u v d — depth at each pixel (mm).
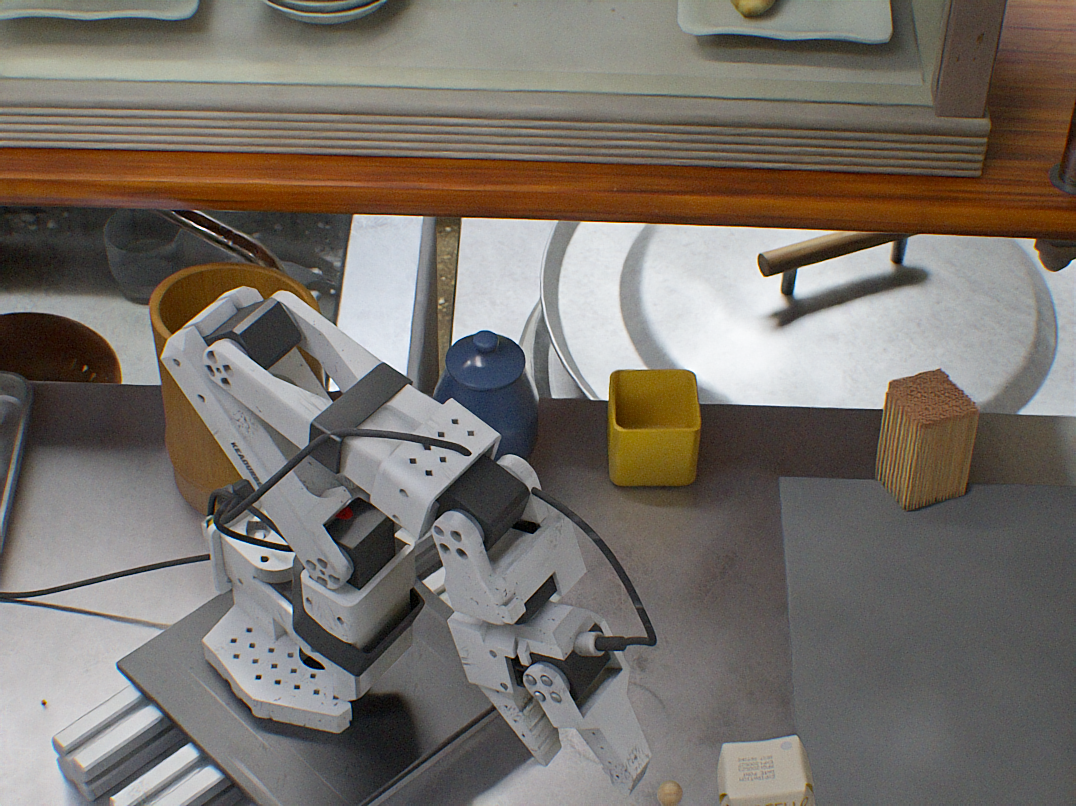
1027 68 1281
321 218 1831
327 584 1023
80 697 1161
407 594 1071
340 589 1028
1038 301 1684
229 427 987
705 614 1211
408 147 1199
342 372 974
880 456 1270
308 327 978
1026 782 1128
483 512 928
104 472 1278
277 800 1074
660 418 1306
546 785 1127
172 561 1177
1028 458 1301
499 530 936
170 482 1273
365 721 1110
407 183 1191
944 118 1177
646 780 1131
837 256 1646
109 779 1112
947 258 1702
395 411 956
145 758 1126
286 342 973
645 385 1285
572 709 965
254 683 1106
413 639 1148
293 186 1191
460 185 1191
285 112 1183
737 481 1283
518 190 1190
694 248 1710
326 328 976
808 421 1319
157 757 1134
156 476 1277
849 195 1192
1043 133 1236
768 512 1266
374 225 1686
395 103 1178
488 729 1152
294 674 1111
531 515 959
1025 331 1656
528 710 1015
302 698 1100
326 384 1563
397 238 1675
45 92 1179
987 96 1167
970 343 1638
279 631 1124
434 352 1936
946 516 1260
